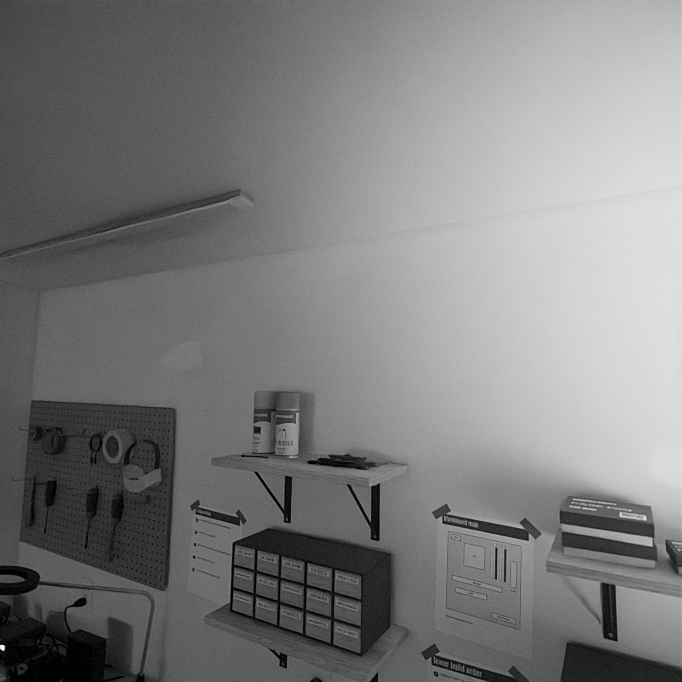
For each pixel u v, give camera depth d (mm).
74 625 1766
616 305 963
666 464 895
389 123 828
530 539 1003
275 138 898
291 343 1376
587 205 1006
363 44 671
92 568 1744
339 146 904
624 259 964
